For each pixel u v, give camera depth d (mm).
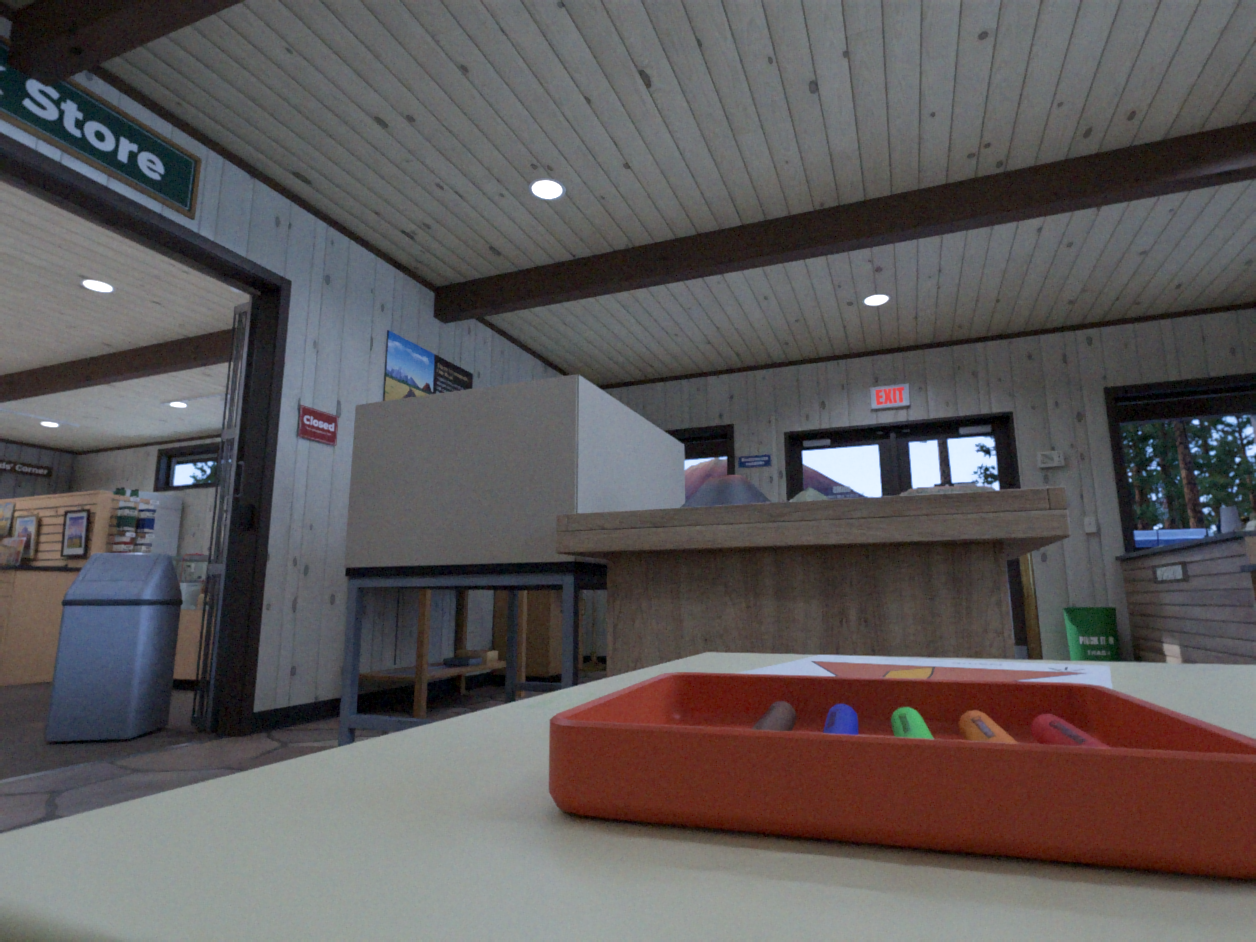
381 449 2524
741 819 147
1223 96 2999
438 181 3582
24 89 2547
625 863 133
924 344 5887
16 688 5031
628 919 110
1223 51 2752
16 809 2079
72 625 3115
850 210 3785
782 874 128
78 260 4392
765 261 3986
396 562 2415
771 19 2591
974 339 5746
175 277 4627
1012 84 2924
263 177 3504
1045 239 4186
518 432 2315
